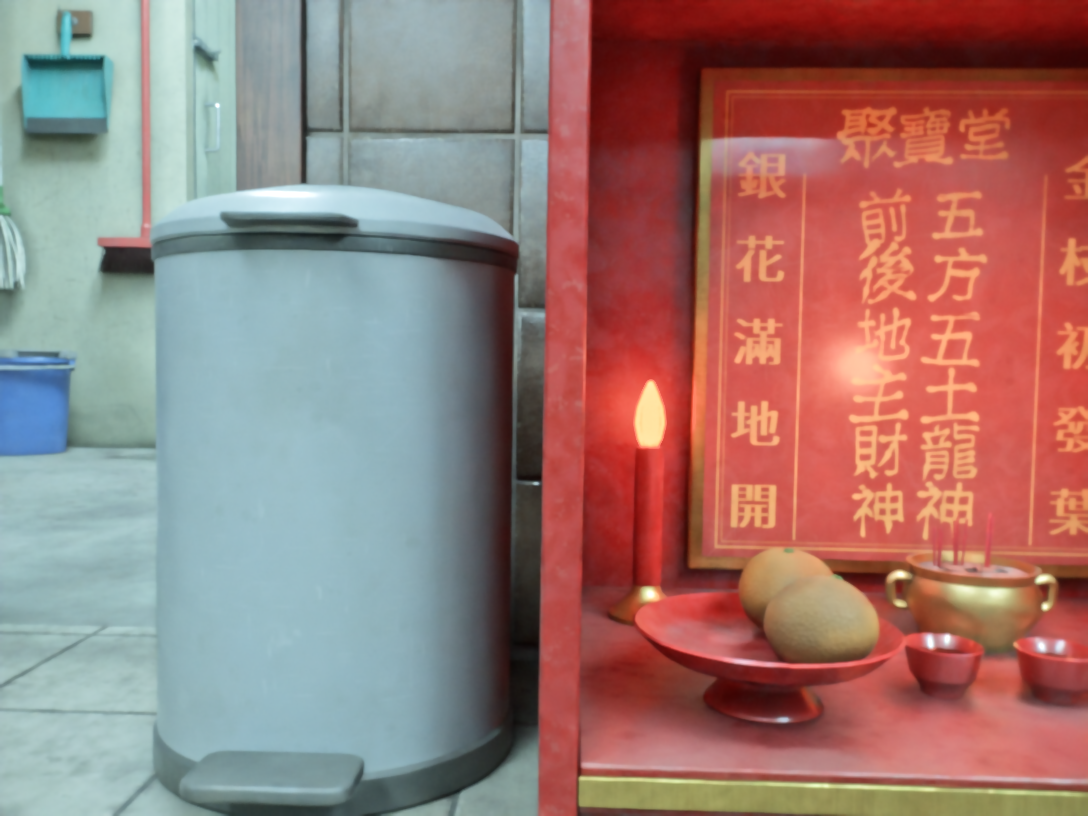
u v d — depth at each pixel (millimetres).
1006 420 817
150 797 593
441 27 846
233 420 559
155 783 613
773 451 825
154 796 594
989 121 804
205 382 567
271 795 510
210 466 567
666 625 595
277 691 562
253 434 556
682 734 512
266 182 846
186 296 573
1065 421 815
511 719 674
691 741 503
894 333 816
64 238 2835
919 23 775
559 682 466
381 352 560
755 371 822
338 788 512
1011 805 462
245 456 558
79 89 2764
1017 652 581
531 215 851
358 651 565
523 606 870
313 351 551
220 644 570
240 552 562
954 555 724
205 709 577
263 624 561
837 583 525
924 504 823
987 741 510
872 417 820
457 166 851
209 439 567
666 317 838
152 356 2845
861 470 823
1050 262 808
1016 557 822
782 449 824
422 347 572
